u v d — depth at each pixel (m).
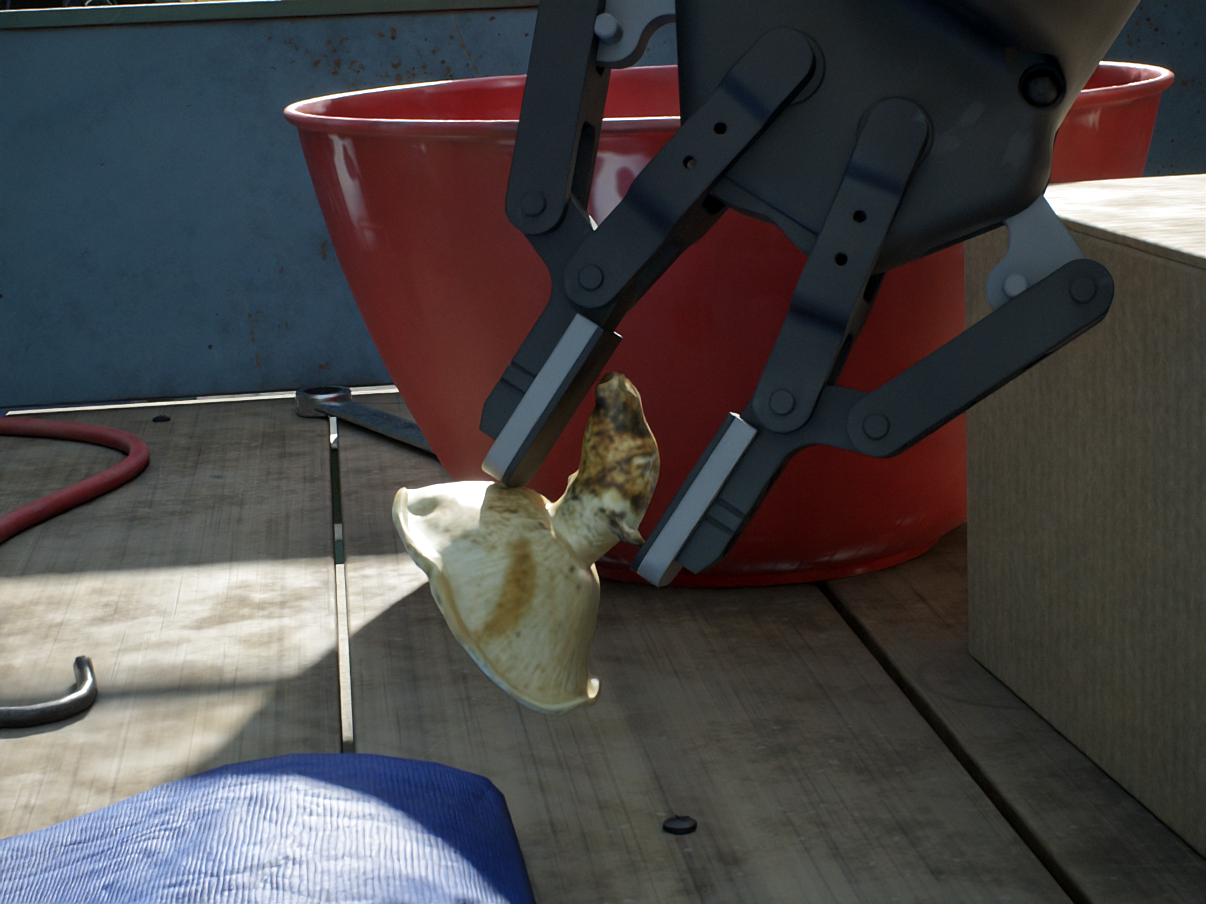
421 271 0.708
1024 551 0.614
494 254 0.685
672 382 0.686
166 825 0.491
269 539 0.837
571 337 0.484
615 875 0.521
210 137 1.073
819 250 0.469
